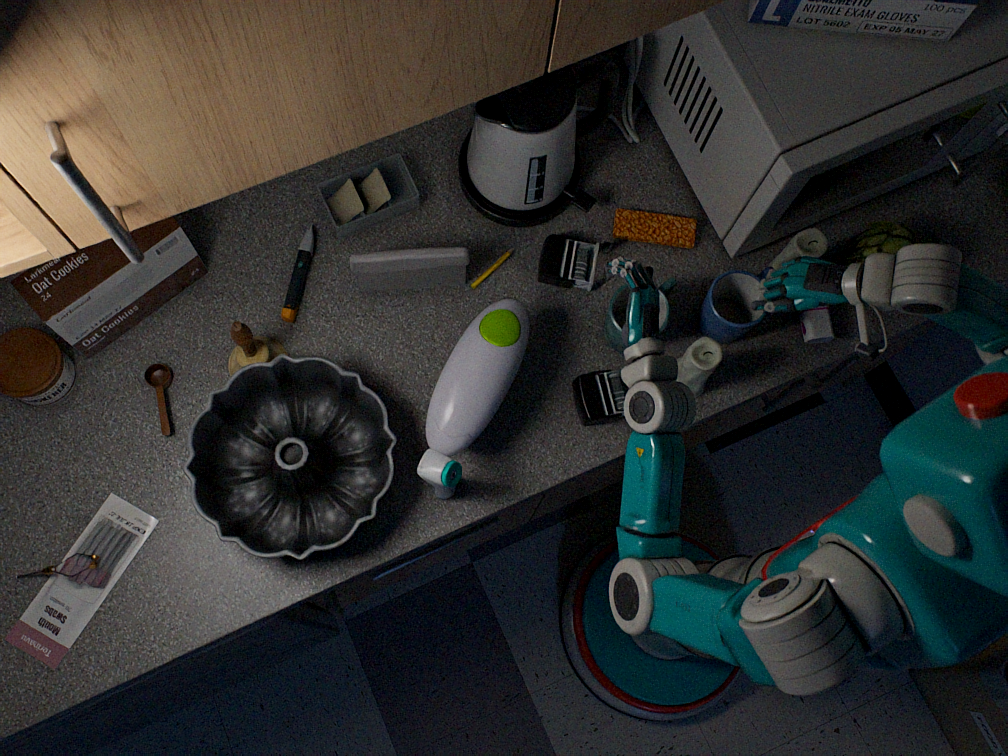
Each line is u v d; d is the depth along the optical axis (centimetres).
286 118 81.6
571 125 129.3
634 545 106.6
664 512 106.7
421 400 137.0
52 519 130.7
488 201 142.5
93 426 134.2
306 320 139.5
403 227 144.0
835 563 85.9
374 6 73.6
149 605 128.2
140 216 85.8
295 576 129.8
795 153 119.5
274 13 69.8
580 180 147.2
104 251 125.1
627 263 110.6
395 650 215.3
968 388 72.8
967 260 145.9
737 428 232.1
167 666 132.7
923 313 101.2
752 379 139.7
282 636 160.3
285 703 211.6
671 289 137.6
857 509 87.7
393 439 125.2
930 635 83.3
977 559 71.0
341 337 139.0
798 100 121.2
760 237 139.1
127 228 82.4
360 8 73.2
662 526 106.4
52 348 129.7
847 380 232.9
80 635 126.9
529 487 134.2
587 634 203.3
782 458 230.5
